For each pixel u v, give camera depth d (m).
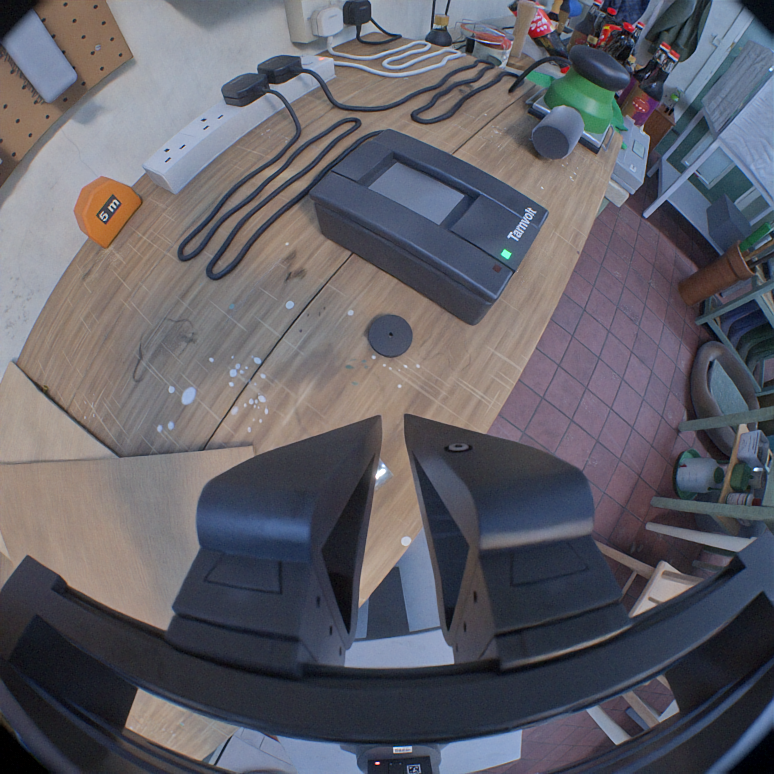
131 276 0.244
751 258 0.814
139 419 0.218
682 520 1.053
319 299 0.241
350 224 0.207
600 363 1.188
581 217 0.270
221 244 0.251
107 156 0.221
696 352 1.229
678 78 0.893
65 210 0.213
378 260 0.230
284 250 0.250
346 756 0.289
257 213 0.258
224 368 0.229
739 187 1.170
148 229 0.255
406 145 0.208
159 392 0.223
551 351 1.190
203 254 0.248
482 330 0.240
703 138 1.136
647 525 1.042
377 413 0.226
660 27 0.600
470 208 0.196
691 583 0.467
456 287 0.200
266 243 0.251
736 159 0.628
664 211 1.427
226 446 0.218
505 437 1.120
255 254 0.249
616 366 1.189
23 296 0.211
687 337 1.242
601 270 1.283
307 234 0.253
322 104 0.296
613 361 1.193
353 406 0.226
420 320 0.240
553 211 0.269
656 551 1.026
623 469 1.102
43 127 0.111
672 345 1.226
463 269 0.186
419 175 0.210
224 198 0.256
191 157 0.247
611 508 1.070
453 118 0.294
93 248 0.252
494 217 0.195
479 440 0.070
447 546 0.073
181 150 0.239
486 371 0.234
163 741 0.139
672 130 1.304
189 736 0.148
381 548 0.207
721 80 0.479
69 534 0.183
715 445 1.129
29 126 0.094
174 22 0.145
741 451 0.727
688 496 1.061
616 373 1.185
